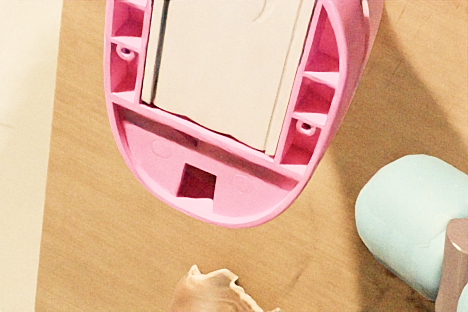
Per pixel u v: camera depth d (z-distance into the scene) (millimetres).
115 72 255
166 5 235
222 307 415
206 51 238
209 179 280
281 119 240
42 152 940
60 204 442
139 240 436
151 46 242
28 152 938
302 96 241
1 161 928
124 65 259
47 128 955
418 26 286
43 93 974
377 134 325
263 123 244
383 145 328
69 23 350
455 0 274
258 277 417
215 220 269
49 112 964
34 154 938
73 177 422
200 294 417
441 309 170
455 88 297
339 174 348
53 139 407
